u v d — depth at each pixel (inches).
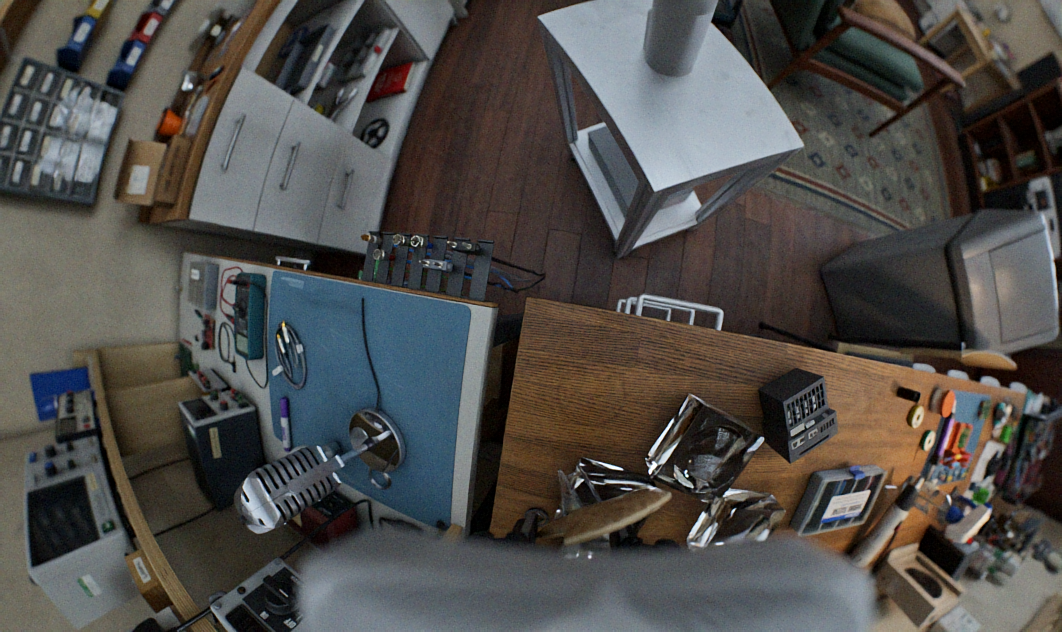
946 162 22.52
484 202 44.45
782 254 35.93
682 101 14.60
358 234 40.29
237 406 17.04
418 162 46.66
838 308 32.03
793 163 34.33
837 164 32.09
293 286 16.86
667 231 34.48
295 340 16.92
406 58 40.75
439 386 14.66
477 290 14.30
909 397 8.40
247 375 18.88
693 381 12.43
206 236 27.22
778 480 11.40
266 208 23.55
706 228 38.40
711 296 38.56
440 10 37.61
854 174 31.27
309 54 24.02
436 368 14.66
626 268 40.83
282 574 6.06
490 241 13.96
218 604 3.25
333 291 15.99
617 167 31.17
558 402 13.62
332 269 50.81
